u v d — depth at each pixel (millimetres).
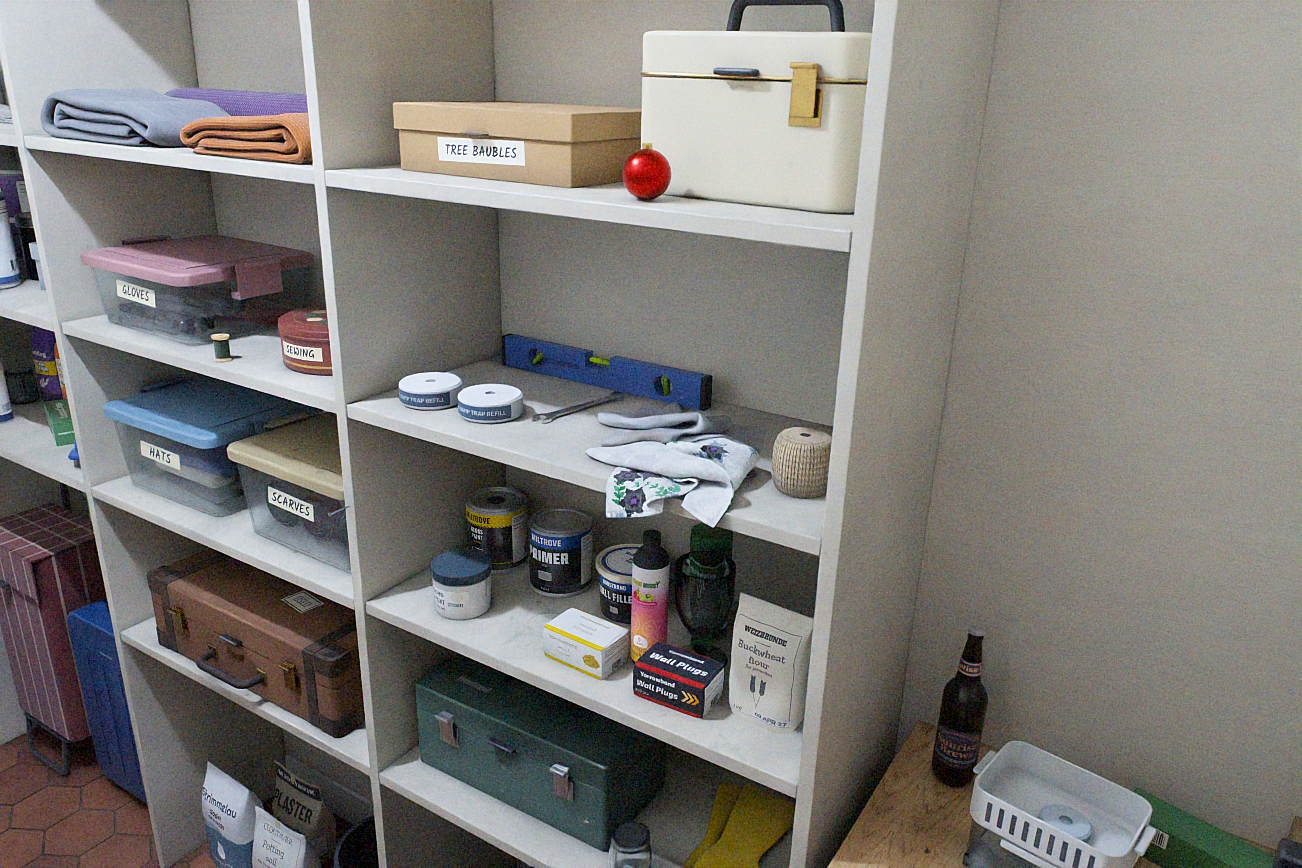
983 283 1253
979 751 1423
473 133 1253
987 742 1441
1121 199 1141
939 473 1360
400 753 1731
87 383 1908
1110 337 1190
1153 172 1115
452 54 1483
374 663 1624
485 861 2041
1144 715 1303
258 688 1872
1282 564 1160
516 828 1578
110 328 1810
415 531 1641
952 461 1345
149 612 2130
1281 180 1053
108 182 1860
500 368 1645
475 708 1604
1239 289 1103
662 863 1518
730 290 1454
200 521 1827
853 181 1052
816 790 1193
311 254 1851
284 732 2537
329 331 1420
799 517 1129
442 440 1361
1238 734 1244
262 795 2521
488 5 1525
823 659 1119
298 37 1784
